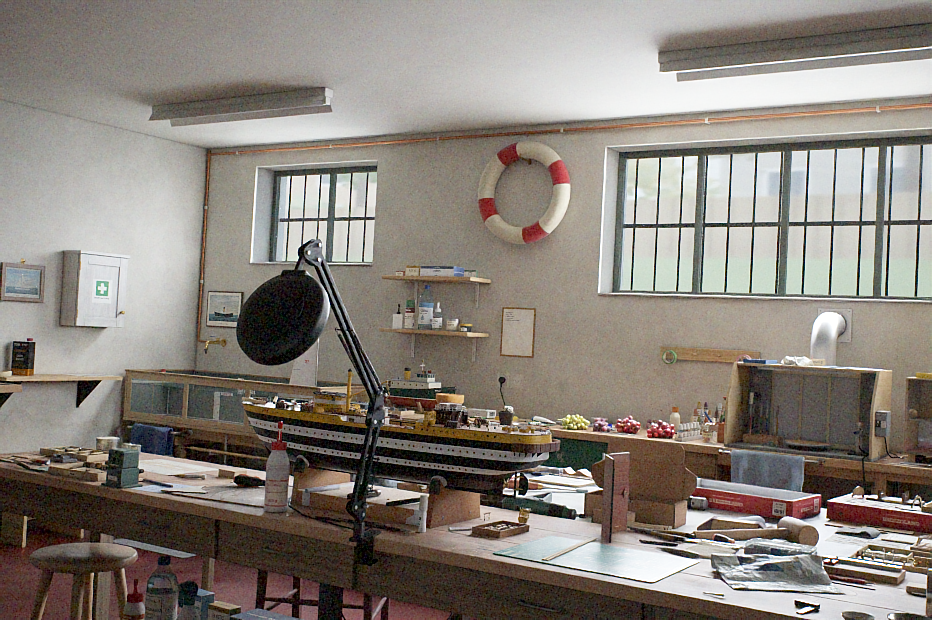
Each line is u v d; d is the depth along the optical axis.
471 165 5.885
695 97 4.851
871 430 4.108
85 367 6.250
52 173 6.021
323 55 4.450
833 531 2.803
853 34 3.735
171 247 6.782
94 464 3.048
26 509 3.066
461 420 2.526
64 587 4.701
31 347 5.785
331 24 3.988
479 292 5.811
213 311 6.906
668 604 1.926
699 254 5.321
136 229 6.540
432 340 5.965
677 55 4.092
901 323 4.618
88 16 4.051
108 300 6.204
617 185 5.581
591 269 5.448
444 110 5.422
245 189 6.824
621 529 2.527
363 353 2.225
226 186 6.919
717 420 4.946
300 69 4.714
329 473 2.776
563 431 4.795
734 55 3.940
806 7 3.503
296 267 2.049
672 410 5.054
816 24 3.678
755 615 1.839
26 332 5.909
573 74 4.548
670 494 2.815
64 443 6.142
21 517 5.466
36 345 5.966
